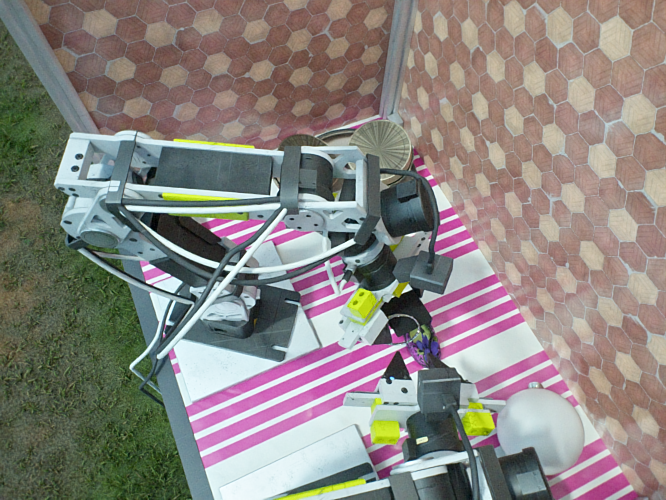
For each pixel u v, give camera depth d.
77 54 0.732
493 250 0.952
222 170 0.534
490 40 0.741
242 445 0.826
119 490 1.433
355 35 0.924
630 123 0.570
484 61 0.772
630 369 0.718
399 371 0.646
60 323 1.645
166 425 1.515
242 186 0.528
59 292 1.693
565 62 0.625
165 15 0.739
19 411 1.517
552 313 0.847
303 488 0.778
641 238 0.614
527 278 0.879
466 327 0.928
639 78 0.539
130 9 0.710
